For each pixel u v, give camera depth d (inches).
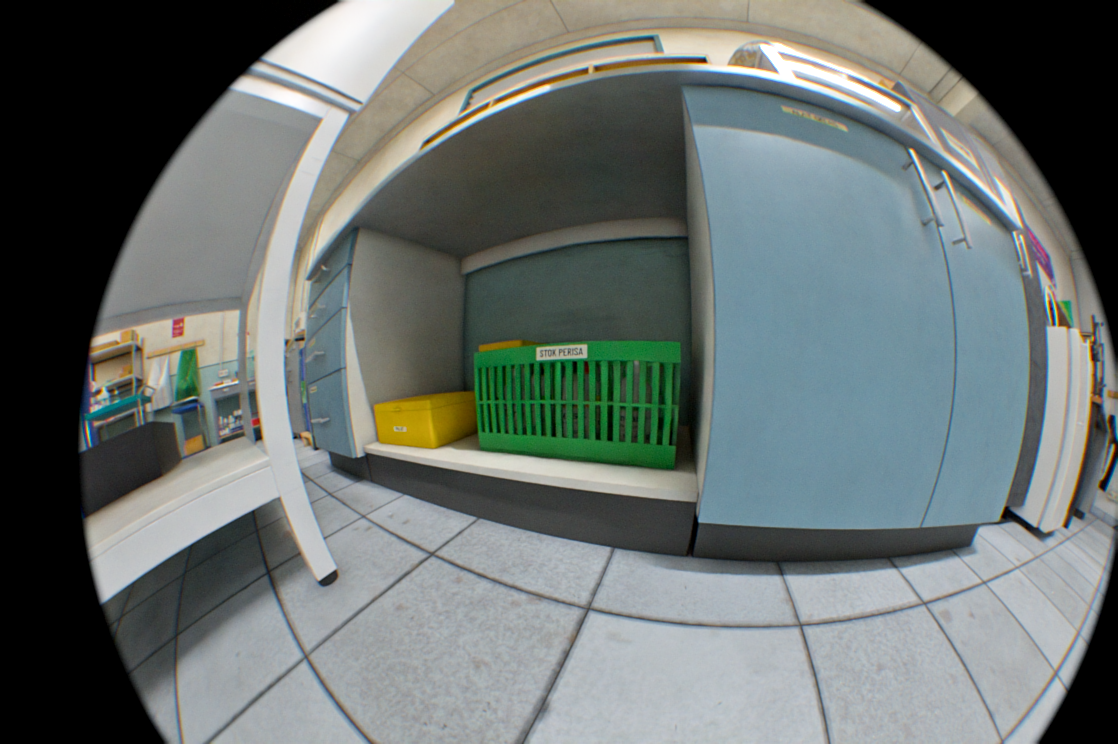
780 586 12.74
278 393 6.91
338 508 19.20
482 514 20.77
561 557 16.92
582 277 32.23
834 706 4.62
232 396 40.45
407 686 6.36
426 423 22.31
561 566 16.02
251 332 44.44
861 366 8.64
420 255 25.95
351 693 4.69
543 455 20.86
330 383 21.56
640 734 5.96
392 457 22.50
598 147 12.84
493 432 21.65
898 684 3.56
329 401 22.60
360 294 19.45
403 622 9.68
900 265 5.59
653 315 31.52
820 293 8.37
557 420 19.71
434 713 5.63
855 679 5.27
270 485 6.70
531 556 16.84
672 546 16.76
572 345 17.75
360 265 17.76
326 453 38.57
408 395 31.01
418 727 4.76
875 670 5.05
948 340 5.34
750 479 12.10
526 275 34.04
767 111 4.25
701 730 5.76
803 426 10.58
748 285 9.50
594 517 17.71
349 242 15.13
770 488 11.90
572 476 17.16
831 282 7.93
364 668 6.21
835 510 10.98
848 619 8.68
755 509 12.42
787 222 7.60
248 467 5.25
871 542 12.27
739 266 9.32
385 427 24.40
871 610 8.48
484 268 35.25
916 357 6.95
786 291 8.98
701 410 17.19
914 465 8.44
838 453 10.25
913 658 4.12
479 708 6.47
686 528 16.13
